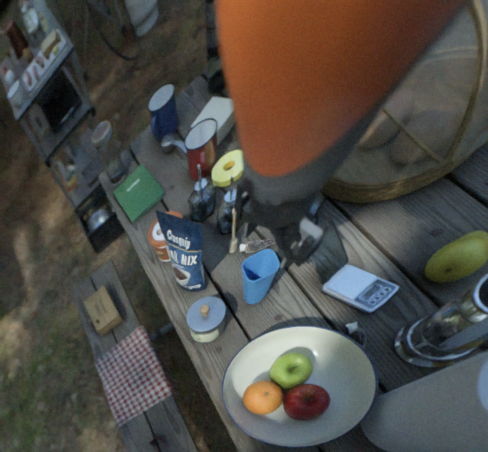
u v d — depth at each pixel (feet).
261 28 0.382
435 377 0.969
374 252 1.539
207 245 2.086
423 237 1.441
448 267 1.268
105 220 5.351
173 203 2.321
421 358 1.328
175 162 2.386
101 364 3.659
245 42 0.413
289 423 1.600
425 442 1.057
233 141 2.126
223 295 1.964
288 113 0.465
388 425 1.203
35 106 5.464
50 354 6.276
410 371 1.377
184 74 5.640
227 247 2.000
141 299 5.214
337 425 1.407
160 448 3.034
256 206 0.875
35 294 6.962
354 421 1.308
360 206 1.613
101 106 6.890
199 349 1.975
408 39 0.371
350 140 0.558
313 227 0.917
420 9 0.339
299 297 1.697
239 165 2.011
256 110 0.495
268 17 0.367
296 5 0.341
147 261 2.357
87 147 6.046
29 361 6.622
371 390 1.286
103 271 3.958
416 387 1.052
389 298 1.470
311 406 1.386
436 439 0.992
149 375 3.261
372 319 1.492
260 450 1.662
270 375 1.572
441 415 0.909
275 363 1.530
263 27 0.380
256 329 1.796
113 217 5.349
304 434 1.504
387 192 1.505
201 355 1.960
